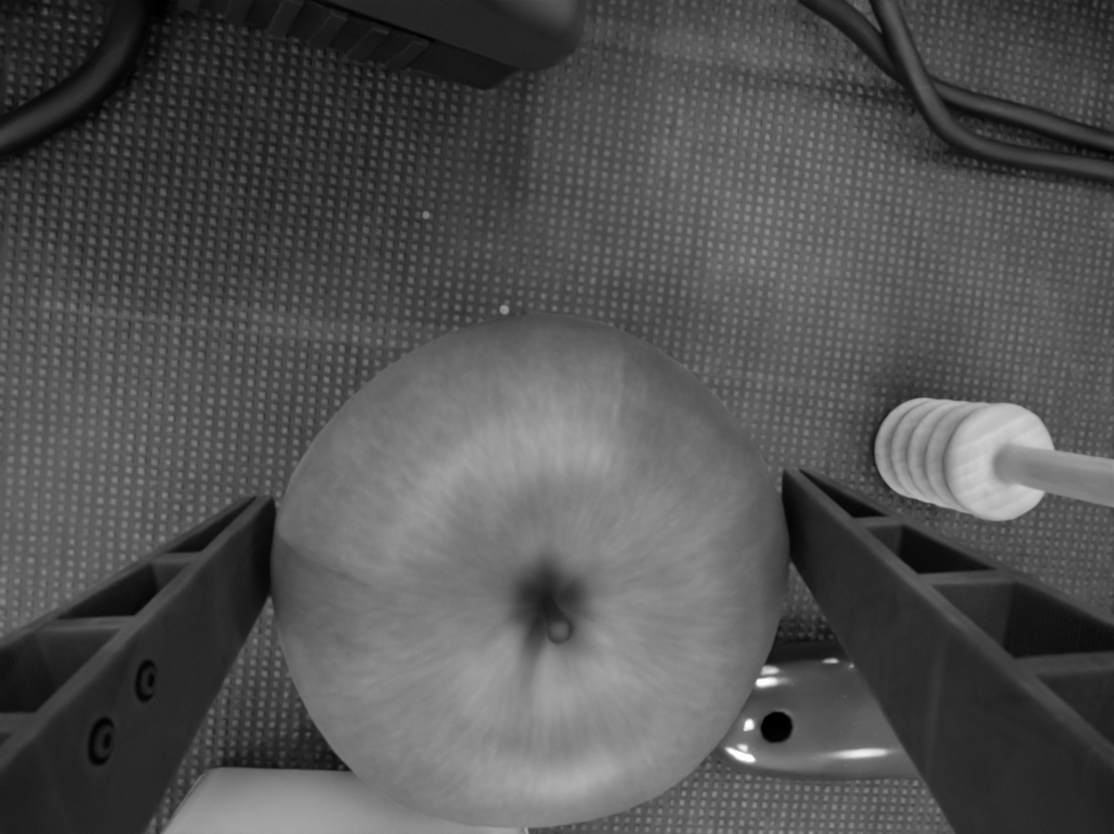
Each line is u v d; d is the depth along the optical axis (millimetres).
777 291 150
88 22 130
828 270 151
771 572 91
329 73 136
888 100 150
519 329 95
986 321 156
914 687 70
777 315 150
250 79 135
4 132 125
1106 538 164
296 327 139
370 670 83
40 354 133
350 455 87
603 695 86
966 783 61
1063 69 154
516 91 141
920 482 142
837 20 133
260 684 143
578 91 142
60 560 137
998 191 154
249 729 143
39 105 125
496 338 93
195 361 137
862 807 161
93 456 136
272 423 140
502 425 84
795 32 147
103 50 126
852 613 83
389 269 140
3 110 129
